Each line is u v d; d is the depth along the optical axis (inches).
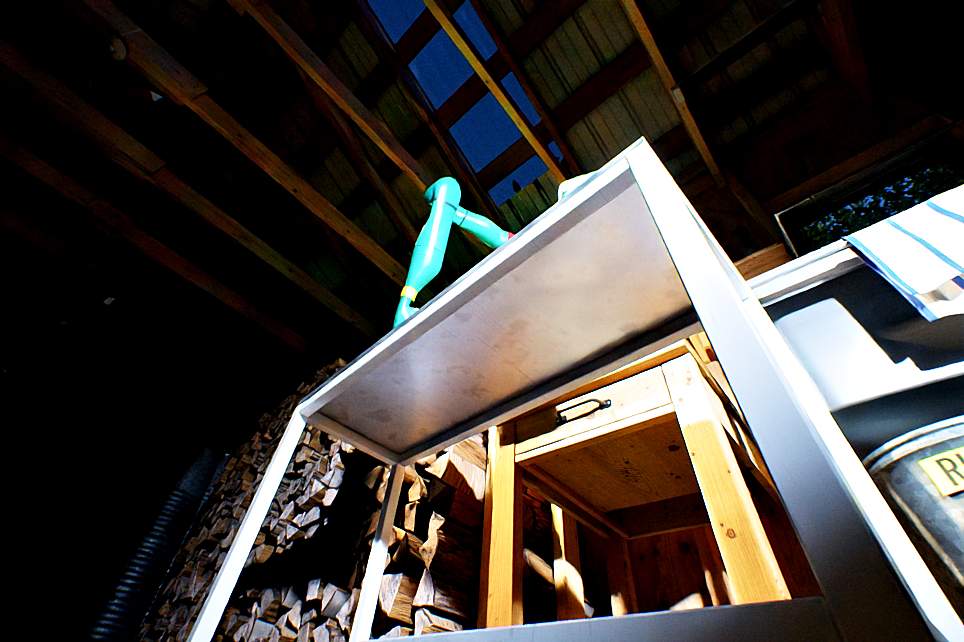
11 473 126.07
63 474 134.51
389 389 35.66
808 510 7.73
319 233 140.85
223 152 142.87
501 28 99.84
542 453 39.64
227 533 71.21
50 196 102.44
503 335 29.82
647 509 51.98
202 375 155.67
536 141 82.47
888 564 6.65
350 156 127.66
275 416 90.93
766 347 10.34
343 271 144.72
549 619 43.42
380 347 31.15
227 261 155.36
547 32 95.12
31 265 155.76
